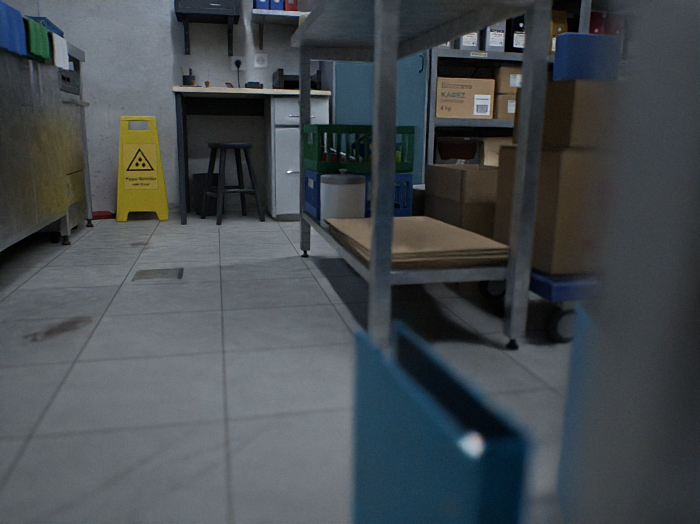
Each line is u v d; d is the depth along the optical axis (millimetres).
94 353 1309
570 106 1348
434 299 1781
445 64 3796
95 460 883
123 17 3310
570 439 183
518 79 3500
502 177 1617
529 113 1241
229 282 1946
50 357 1281
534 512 775
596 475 171
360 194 1861
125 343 1375
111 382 1160
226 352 1330
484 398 475
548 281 1363
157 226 3060
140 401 1081
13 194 1805
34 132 2035
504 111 3523
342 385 1165
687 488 150
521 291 1333
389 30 1135
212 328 1490
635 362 153
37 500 782
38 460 878
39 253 2356
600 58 1866
